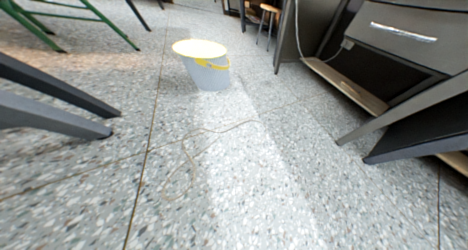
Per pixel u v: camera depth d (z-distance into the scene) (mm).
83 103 389
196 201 352
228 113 612
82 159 367
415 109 344
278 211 381
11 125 299
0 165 339
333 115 828
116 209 314
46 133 396
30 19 661
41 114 299
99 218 301
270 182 433
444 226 487
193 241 303
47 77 332
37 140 381
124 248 280
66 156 366
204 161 429
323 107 869
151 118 496
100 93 525
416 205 515
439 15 276
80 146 387
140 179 359
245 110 657
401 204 501
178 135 472
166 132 470
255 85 857
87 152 379
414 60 321
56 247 273
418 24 301
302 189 443
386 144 547
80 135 367
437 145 373
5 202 303
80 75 567
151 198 337
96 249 275
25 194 312
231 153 472
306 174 487
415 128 515
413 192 555
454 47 271
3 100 268
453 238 467
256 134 564
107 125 442
